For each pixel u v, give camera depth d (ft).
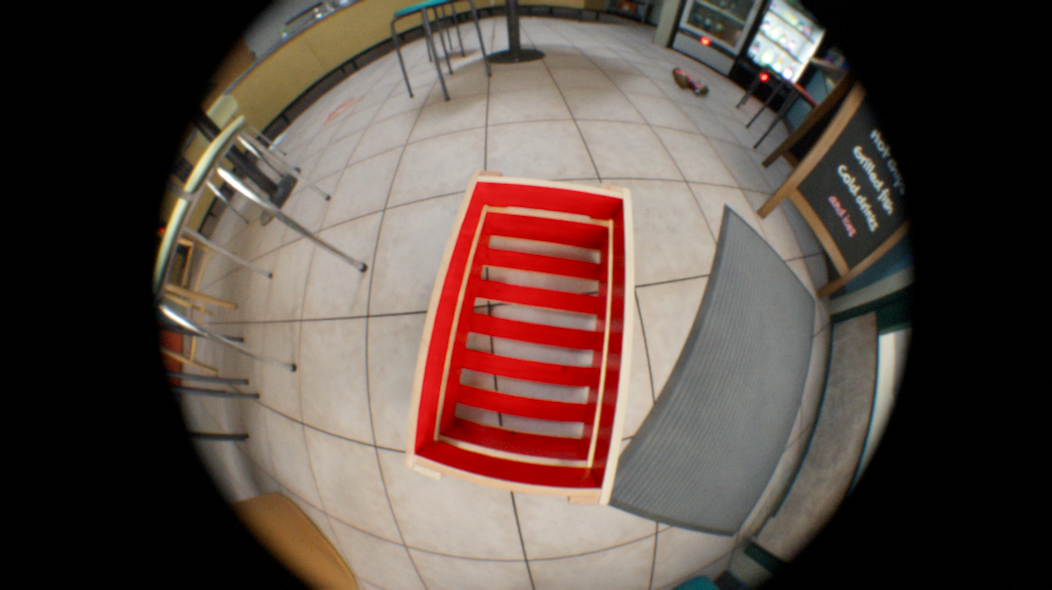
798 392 0.997
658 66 3.190
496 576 0.663
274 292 1.436
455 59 3.174
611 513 0.897
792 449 0.798
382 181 1.831
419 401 0.716
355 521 0.736
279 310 1.368
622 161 1.841
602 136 1.974
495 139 1.956
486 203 1.242
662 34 3.951
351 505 0.802
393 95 2.674
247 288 1.456
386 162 1.936
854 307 0.805
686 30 3.344
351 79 3.959
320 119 2.910
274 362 0.959
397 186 1.788
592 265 1.441
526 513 0.923
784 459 0.783
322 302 1.405
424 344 0.793
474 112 2.179
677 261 1.491
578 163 1.818
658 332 1.320
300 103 4.623
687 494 0.870
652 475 0.969
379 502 0.866
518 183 1.049
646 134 2.028
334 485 0.850
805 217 1.184
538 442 1.059
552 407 1.151
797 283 1.383
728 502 0.757
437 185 1.759
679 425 1.081
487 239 1.445
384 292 1.434
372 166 1.937
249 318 1.314
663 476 0.956
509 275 1.467
